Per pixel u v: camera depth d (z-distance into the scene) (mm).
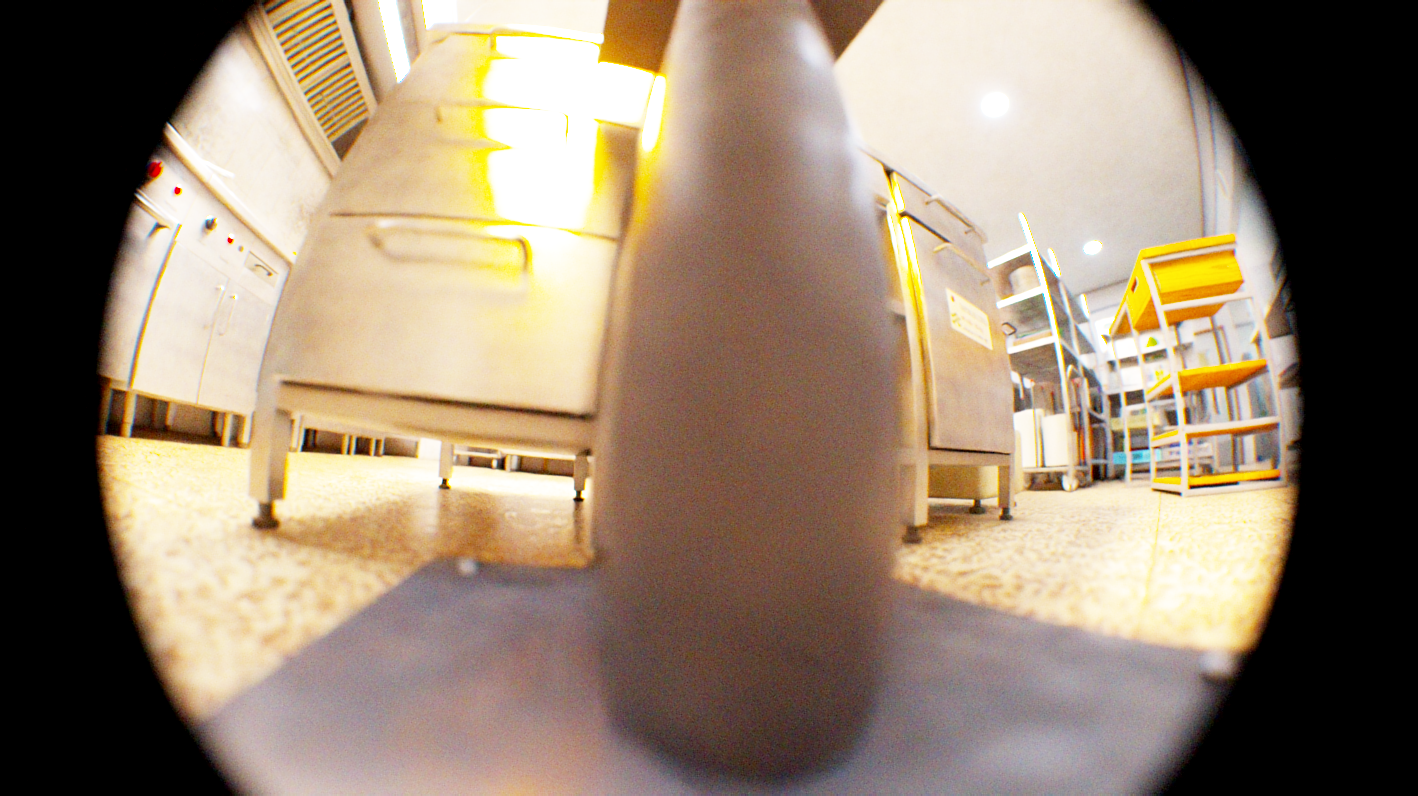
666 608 109
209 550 126
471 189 351
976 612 219
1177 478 653
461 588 242
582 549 497
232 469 419
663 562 112
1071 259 3378
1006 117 1887
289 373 247
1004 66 1436
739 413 111
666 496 116
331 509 408
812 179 126
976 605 233
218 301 523
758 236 120
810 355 112
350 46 822
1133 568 224
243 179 733
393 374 301
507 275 360
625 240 440
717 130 135
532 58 398
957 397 640
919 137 2463
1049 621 168
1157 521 383
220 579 107
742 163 128
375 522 413
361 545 301
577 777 85
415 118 322
